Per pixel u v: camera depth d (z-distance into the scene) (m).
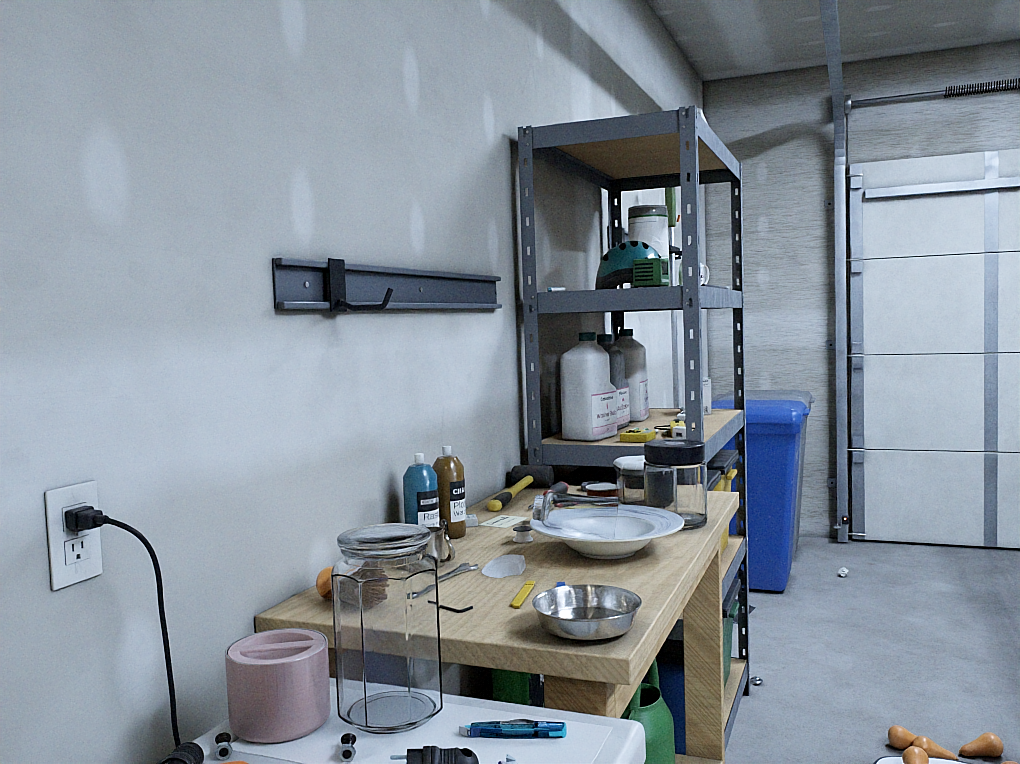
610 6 3.254
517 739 1.003
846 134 4.915
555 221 2.647
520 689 1.910
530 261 2.289
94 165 1.050
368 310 1.635
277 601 1.374
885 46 4.612
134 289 1.107
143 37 1.124
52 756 0.990
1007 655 3.312
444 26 1.944
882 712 2.881
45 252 0.986
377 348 1.664
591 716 1.056
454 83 1.990
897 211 4.789
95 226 1.051
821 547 4.902
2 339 0.936
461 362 2.015
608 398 2.387
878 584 4.213
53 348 0.995
